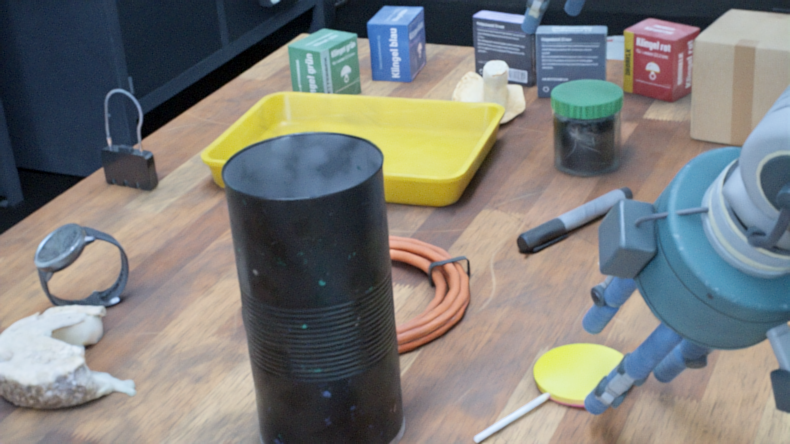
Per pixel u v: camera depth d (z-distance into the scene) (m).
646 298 0.703
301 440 0.814
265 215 0.741
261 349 0.797
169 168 1.287
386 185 1.161
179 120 1.405
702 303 0.667
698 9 4.296
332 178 0.831
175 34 3.363
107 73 3.172
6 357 0.932
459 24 4.333
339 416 0.803
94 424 0.891
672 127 1.290
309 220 0.738
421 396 0.894
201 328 0.999
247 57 4.193
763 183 0.597
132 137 3.247
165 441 0.867
